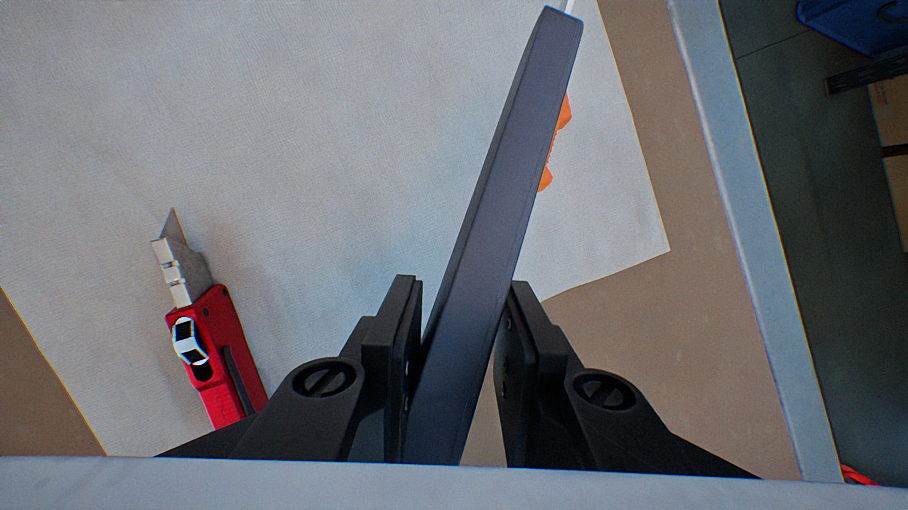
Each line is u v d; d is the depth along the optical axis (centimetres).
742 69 124.2
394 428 6.6
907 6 110.0
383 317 7.1
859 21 119.9
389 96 21.4
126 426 20.6
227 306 20.1
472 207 10.3
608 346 25.3
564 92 10.3
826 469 29.7
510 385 7.6
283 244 21.1
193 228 20.3
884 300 143.2
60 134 18.7
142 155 19.4
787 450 28.7
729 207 26.0
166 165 19.8
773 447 28.4
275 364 21.7
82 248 19.5
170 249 17.6
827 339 140.3
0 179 18.5
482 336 8.0
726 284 26.4
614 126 23.8
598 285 24.8
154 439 20.9
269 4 19.8
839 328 140.8
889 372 146.9
